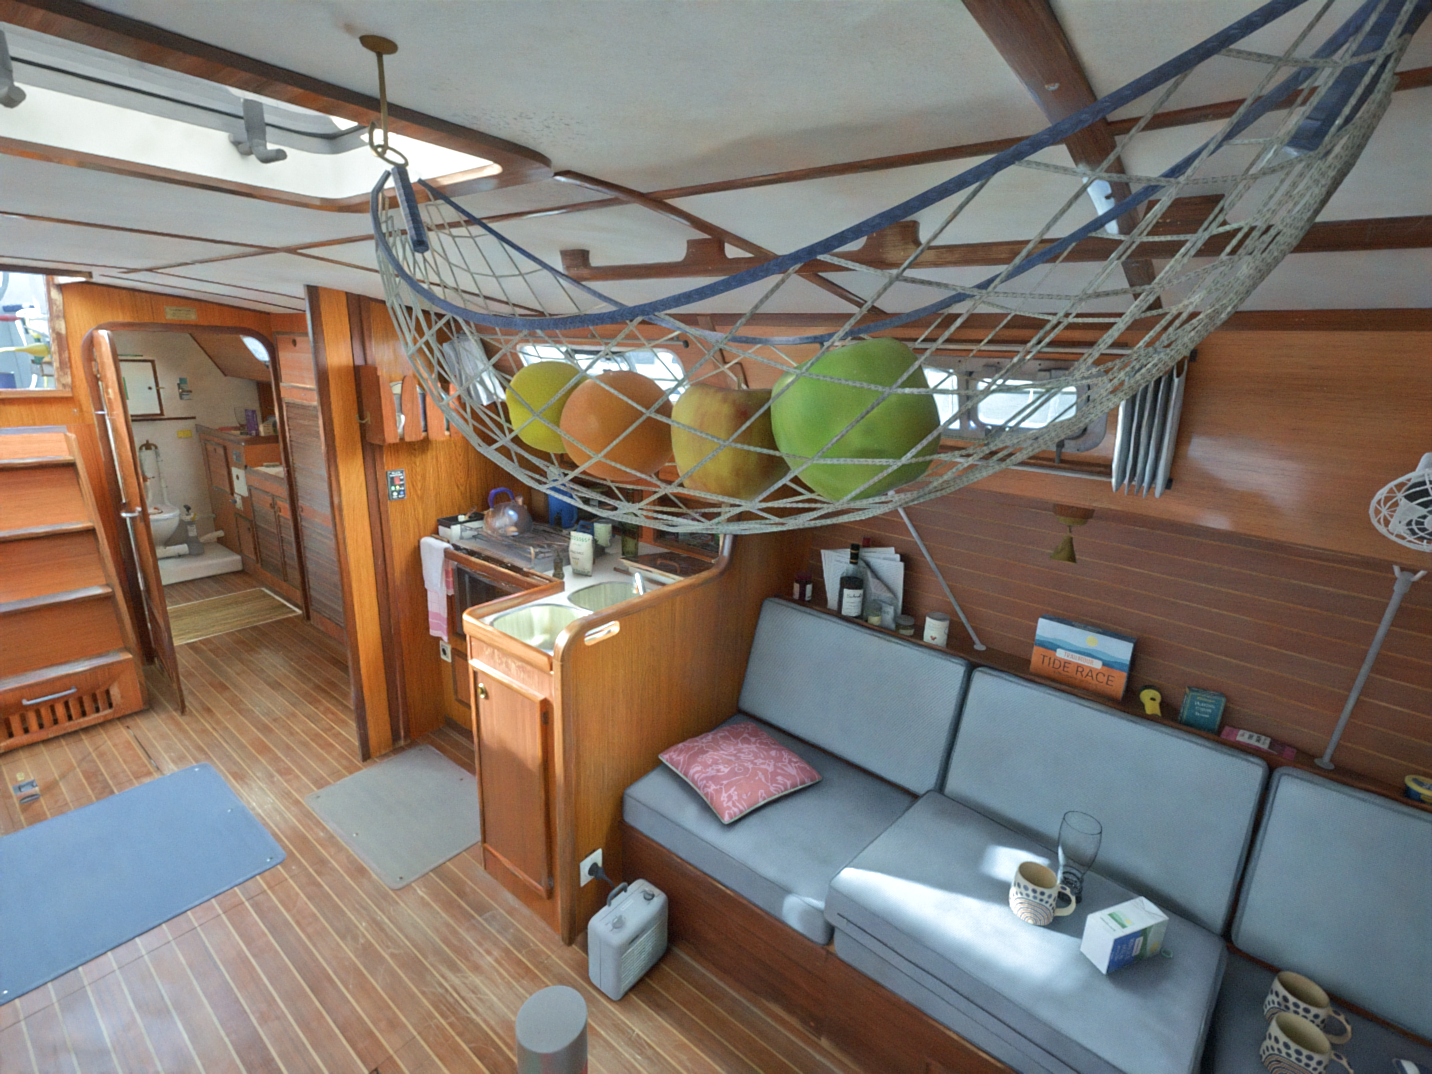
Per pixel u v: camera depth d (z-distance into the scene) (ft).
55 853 7.343
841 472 0.884
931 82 1.645
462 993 5.973
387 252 1.269
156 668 11.464
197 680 11.128
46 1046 5.388
